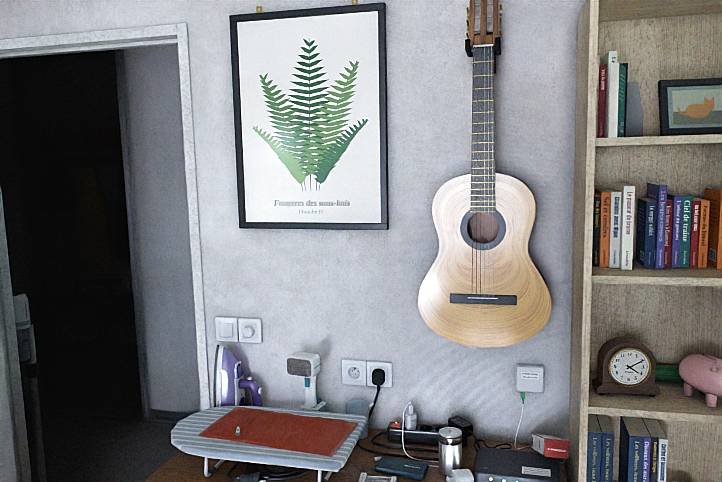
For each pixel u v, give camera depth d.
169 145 3.661
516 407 1.801
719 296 1.598
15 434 2.347
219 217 1.958
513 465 1.578
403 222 1.809
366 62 1.765
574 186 1.651
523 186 1.604
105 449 3.540
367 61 1.763
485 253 1.652
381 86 1.751
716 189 1.480
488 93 1.588
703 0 1.376
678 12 1.491
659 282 1.397
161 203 3.729
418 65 1.736
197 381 3.838
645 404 1.468
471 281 1.672
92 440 3.660
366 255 1.852
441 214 1.668
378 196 1.810
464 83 1.711
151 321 3.862
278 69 1.834
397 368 1.877
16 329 2.535
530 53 1.657
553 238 1.708
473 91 1.597
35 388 2.652
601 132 1.494
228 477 1.625
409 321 1.847
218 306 2.003
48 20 2.016
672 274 1.419
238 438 1.648
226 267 1.976
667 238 1.501
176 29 1.899
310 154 1.845
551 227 1.706
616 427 1.710
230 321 1.988
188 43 1.904
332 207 1.851
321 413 1.802
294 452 1.567
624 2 1.375
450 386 1.842
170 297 3.804
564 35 1.630
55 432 3.783
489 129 1.600
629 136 1.489
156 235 3.768
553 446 1.545
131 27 1.944
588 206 1.401
